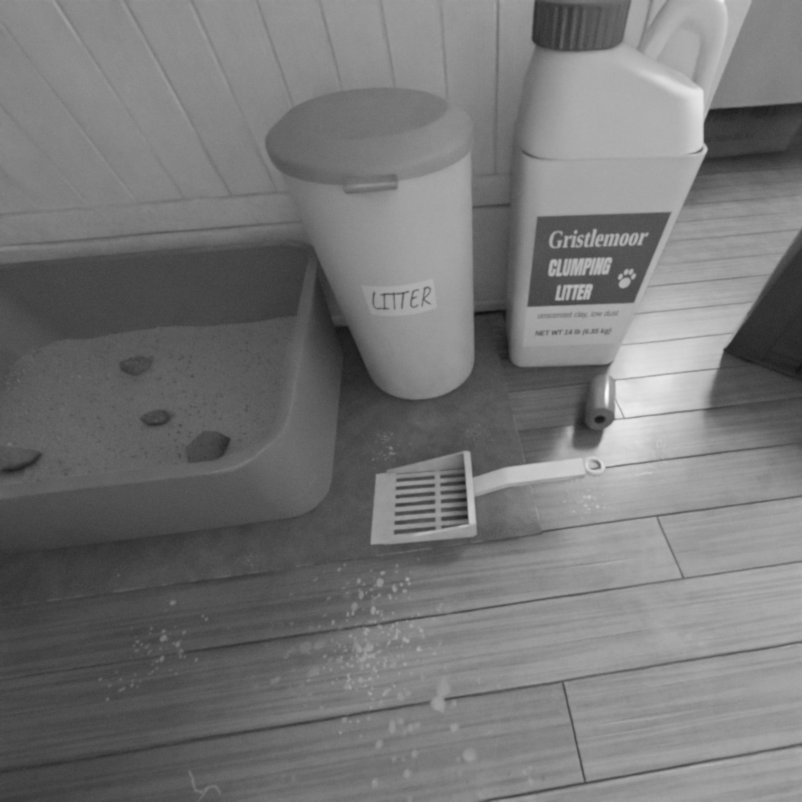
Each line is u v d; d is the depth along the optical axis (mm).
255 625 330
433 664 310
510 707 293
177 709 296
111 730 290
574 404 465
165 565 357
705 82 288
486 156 410
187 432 381
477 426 443
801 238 477
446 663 311
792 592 337
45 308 435
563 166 294
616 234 343
